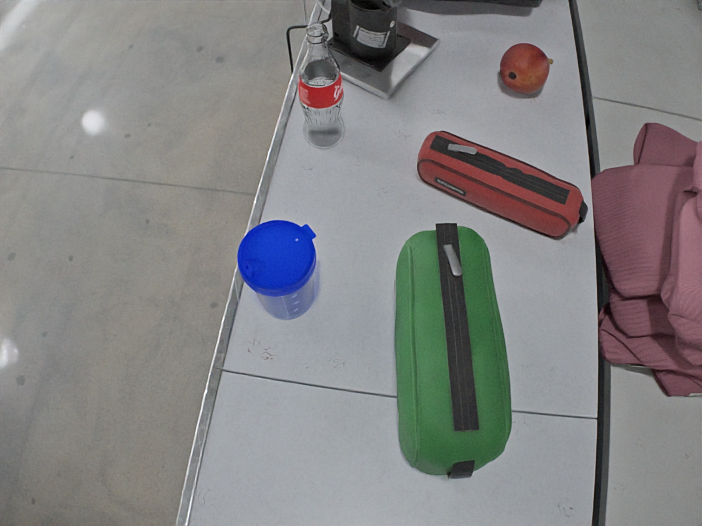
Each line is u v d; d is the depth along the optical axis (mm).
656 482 615
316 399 578
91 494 1358
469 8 851
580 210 619
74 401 1477
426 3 857
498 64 791
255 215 676
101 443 1424
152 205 1769
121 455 1410
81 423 1448
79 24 2227
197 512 524
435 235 532
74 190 1807
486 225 668
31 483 1363
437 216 674
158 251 1692
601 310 714
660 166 767
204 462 548
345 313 620
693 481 611
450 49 805
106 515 1334
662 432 644
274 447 555
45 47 2170
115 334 1570
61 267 1673
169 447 1423
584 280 633
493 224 668
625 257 683
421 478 539
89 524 1320
